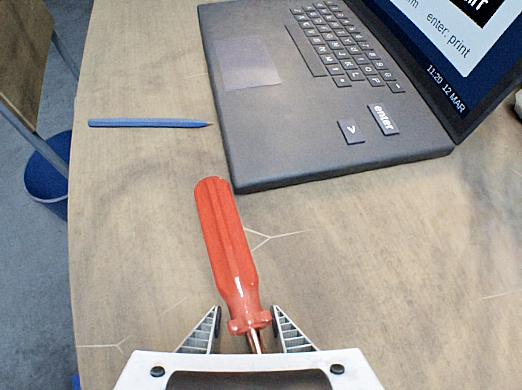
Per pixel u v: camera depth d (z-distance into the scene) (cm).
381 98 31.9
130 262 23.5
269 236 25.3
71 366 79.1
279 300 22.6
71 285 22.1
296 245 25.0
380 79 33.5
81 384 18.4
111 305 21.6
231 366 11.7
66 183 101.1
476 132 33.1
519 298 22.8
